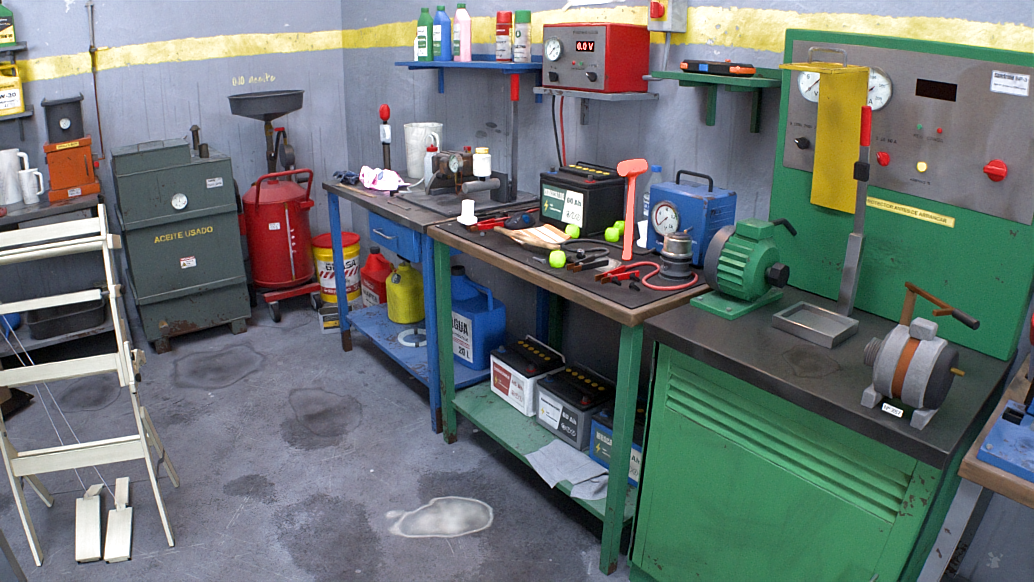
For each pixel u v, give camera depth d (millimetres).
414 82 3272
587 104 2294
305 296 3933
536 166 2627
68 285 3253
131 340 3052
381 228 2507
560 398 2138
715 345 1334
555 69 2085
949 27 1258
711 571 1493
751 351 1305
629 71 1963
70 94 2977
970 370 1188
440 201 2487
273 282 3511
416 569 1846
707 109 1873
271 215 3376
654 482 1603
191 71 3379
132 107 3226
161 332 3011
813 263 1590
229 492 2137
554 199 2136
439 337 2337
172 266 3062
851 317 1467
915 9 1314
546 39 2085
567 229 2036
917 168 1299
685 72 1763
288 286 3554
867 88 1331
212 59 3435
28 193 2692
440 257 2205
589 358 2620
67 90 2959
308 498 2140
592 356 2602
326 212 4194
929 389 967
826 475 1183
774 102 1710
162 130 3377
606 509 1756
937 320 1337
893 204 1376
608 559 1799
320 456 2381
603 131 2279
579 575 1830
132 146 2979
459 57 2631
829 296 1570
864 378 1181
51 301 1591
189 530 1926
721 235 1513
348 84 3942
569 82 2047
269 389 2847
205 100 3485
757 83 1568
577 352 2674
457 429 2585
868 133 1295
